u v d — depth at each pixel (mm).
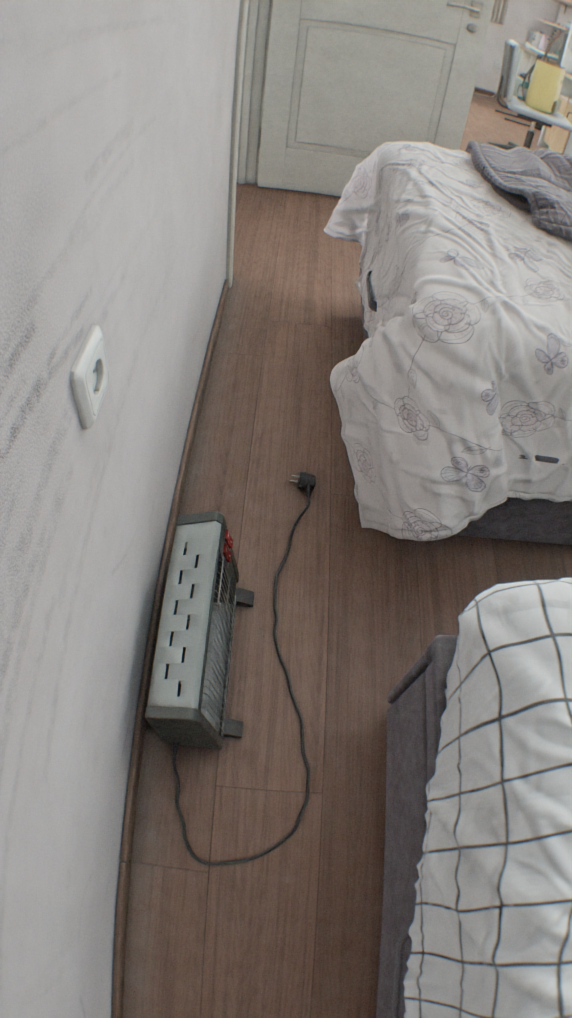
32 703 462
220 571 1001
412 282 893
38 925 407
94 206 479
